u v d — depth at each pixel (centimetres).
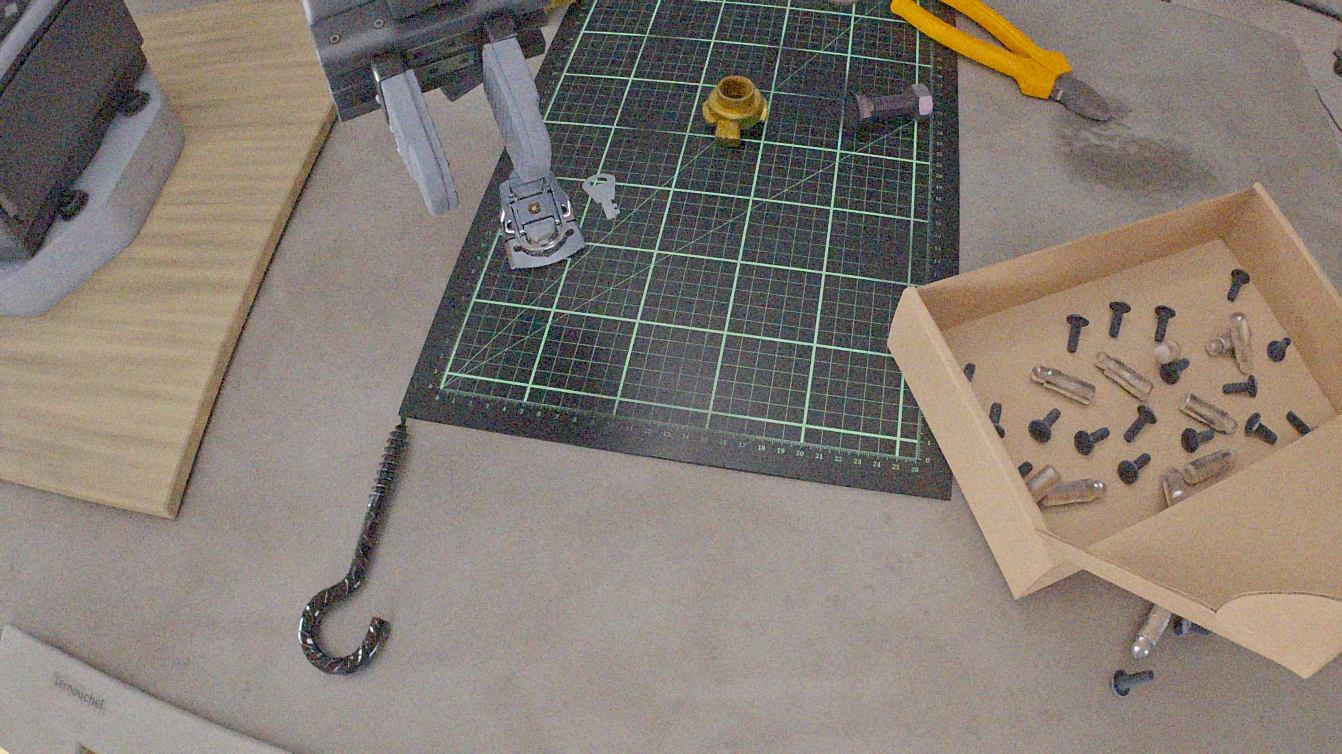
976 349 47.0
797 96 57.6
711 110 54.3
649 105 57.5
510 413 46.0
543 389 46.7
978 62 59.9
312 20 29.4
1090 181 53.9
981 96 58.0
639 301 49.4
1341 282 49.5
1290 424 44.1
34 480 42.9
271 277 51.8
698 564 41.9
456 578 41.7
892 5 61.0
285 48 61.6
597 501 43.7
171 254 51.2
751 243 51.2
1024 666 38.7
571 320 48.9
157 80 57.2
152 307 49.0
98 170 49.7
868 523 42.7
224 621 40.5
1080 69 59.7
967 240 51.4
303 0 29.4
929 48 60.2
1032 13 63.1
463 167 55.7
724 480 44.1
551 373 47.2
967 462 41.0
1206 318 47.9
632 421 45.6
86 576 41.5
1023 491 37.1
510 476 44.5
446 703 38.6
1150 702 37.2
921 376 43.6
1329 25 201.9
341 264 52.0
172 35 64.6
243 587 41.4
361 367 48.1
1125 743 36.3
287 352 48.8
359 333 49.3
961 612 40.2
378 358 48.4
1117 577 29.6
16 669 37.2
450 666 39.5
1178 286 49.1
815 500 43.4
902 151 54.8
